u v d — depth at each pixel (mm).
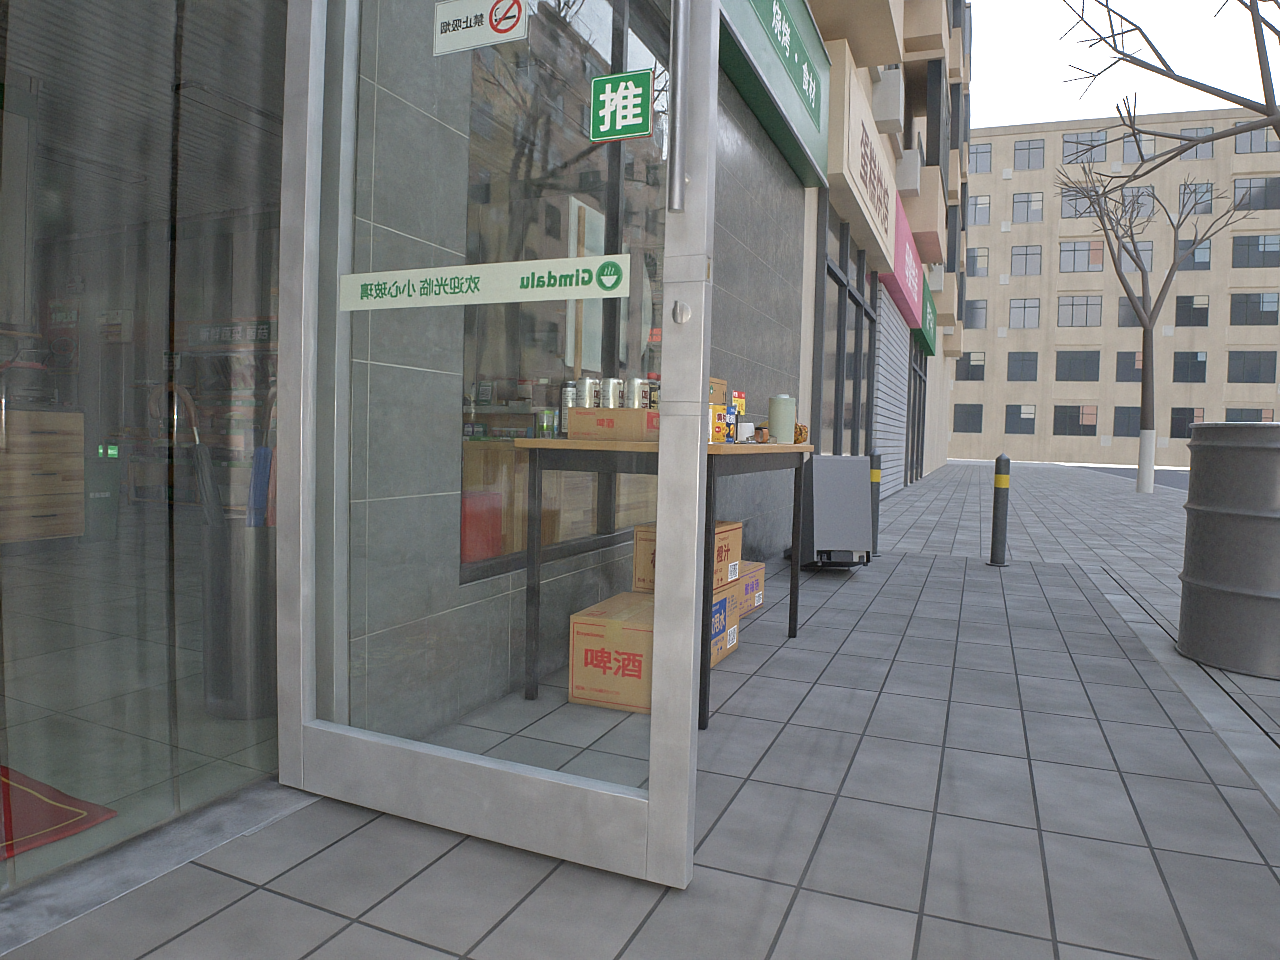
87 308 8739
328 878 1340
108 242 8553
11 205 4765
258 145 5949
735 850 1485
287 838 1468
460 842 1484
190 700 2190
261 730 1996
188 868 1345
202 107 5250
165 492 7233
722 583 2766
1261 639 2660
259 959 1117
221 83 4928
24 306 4885
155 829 1467
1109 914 1276
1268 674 2647
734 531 2847
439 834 1511
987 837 1544
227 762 1793
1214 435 2811
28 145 4834
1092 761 1928
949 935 1224
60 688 2231
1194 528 2911
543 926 1231
